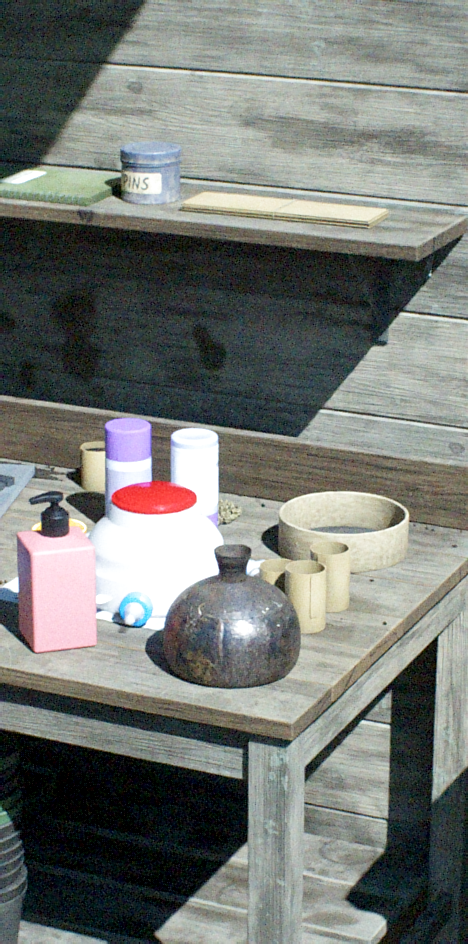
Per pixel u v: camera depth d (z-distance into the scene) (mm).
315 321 3311
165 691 2758
